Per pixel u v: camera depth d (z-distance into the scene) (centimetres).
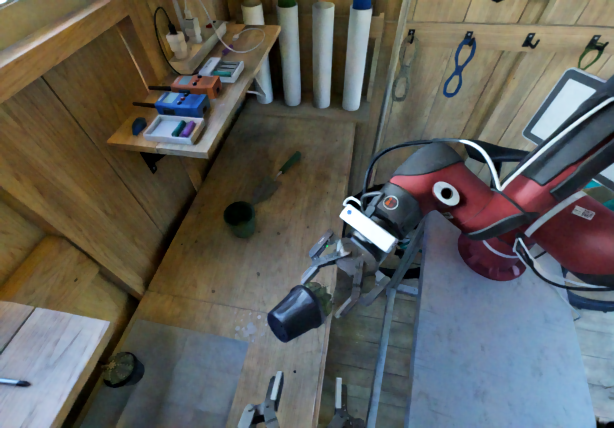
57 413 34.2
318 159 117.2
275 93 144.9
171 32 75.9
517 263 87.7
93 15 58.5
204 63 85.9
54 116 58.1
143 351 75.4
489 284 88.3
